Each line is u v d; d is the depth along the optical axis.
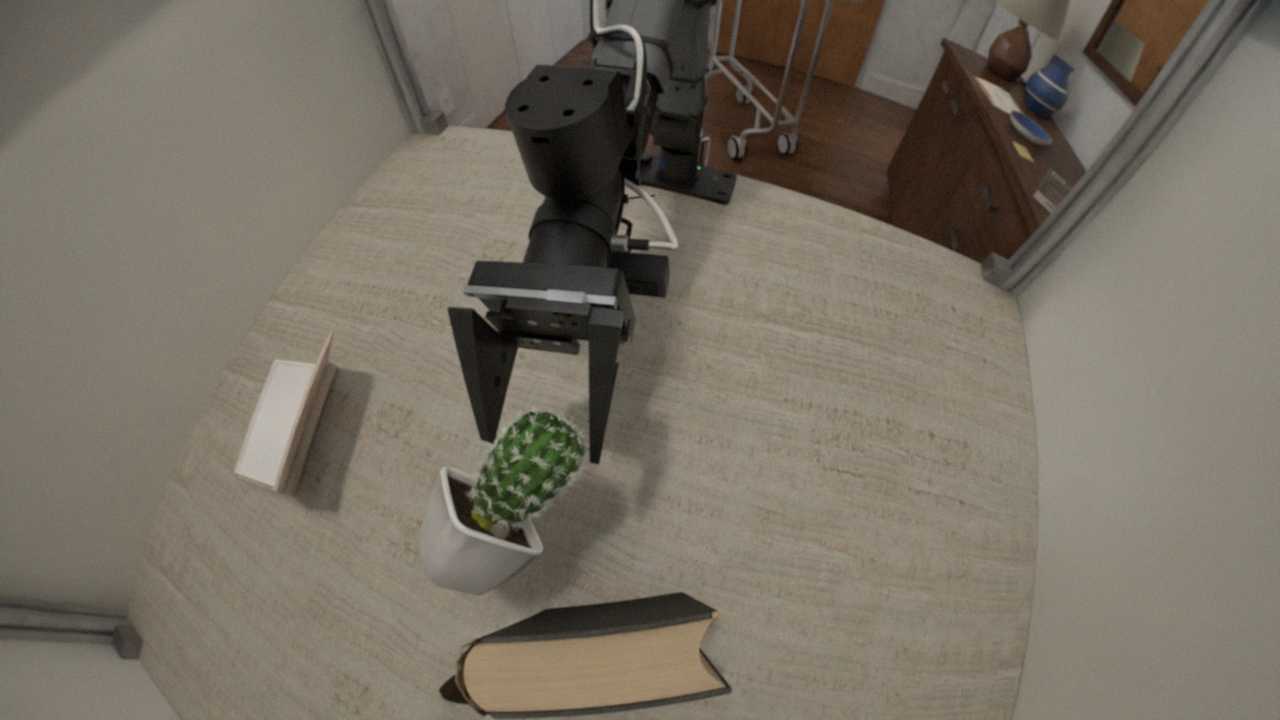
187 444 0.427
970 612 0.356
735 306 0.530
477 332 0.251
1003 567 0.374
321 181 0.569
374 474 0.427
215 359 0.466
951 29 1.727
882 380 0.485
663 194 0.623
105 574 0.272
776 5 2.047
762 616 0.370
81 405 0.248
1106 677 0.198
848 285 0.550
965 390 0.479
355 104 0.567
